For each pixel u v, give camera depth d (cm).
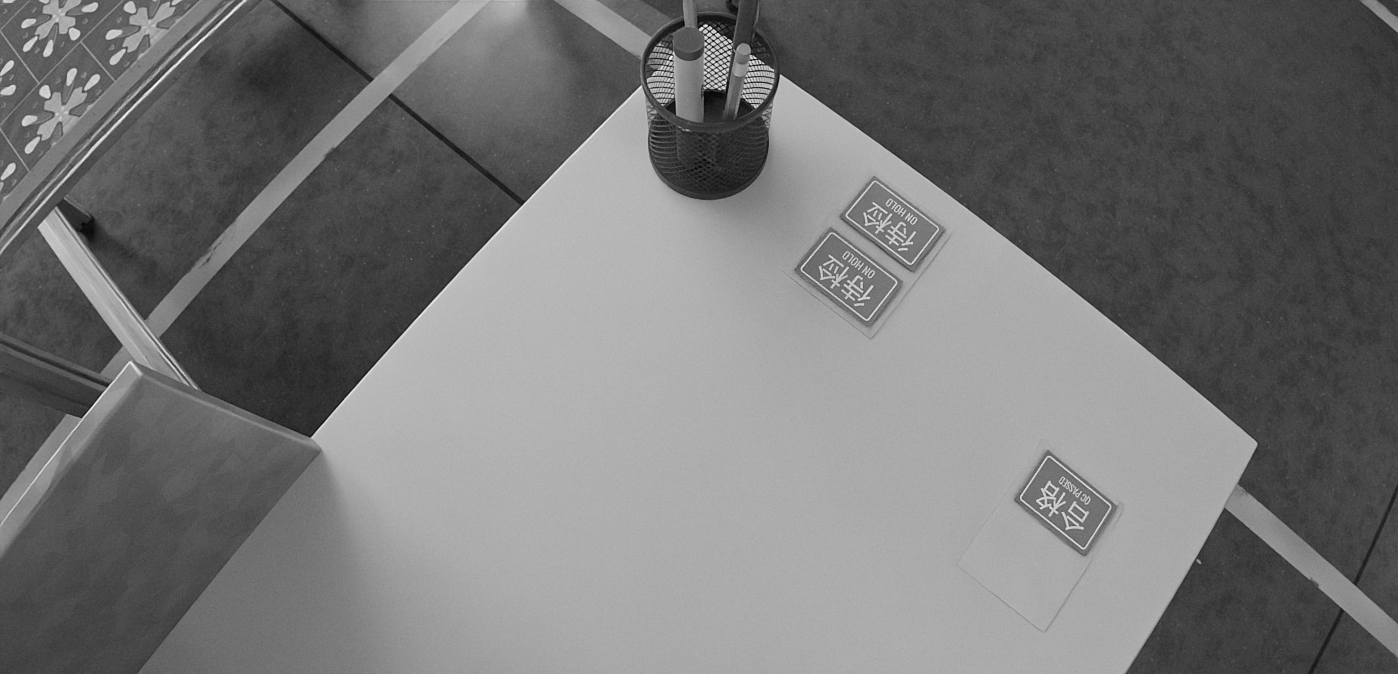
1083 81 154.4
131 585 40.5
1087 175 148.4
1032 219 145.4
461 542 50.2
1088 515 51.3
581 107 149.5
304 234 141.4
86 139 59.9
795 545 50.7
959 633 49.3
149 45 59.1
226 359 134.4
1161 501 51.8
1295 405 136.4
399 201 143.5
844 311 55.1
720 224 56.7
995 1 159.3
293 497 50.6
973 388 53.8
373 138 147.1
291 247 140.6
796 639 49.1
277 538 49.8
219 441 40.6
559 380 53.4
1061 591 50.0
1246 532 129.7
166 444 36.6
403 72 151.2
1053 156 149.3
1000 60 155.1
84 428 31.7
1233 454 52.8
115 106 60.6
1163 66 156.5
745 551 50.6
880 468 52.2
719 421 52.9
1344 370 138.6
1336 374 138.3
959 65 154.3
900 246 56.3
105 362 133.5
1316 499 131.4
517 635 48.7
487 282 55.1
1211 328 140.3
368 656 47.9
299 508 50.4
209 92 149.8
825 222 56.9
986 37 156.5
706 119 58.7
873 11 157.4
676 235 56.4
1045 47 156.4
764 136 53.2
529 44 153.4
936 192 57.8
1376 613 125.2
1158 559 50.7
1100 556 50.8
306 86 150.3
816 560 50.5
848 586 50.1
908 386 53.8
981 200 146.1
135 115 63.0
